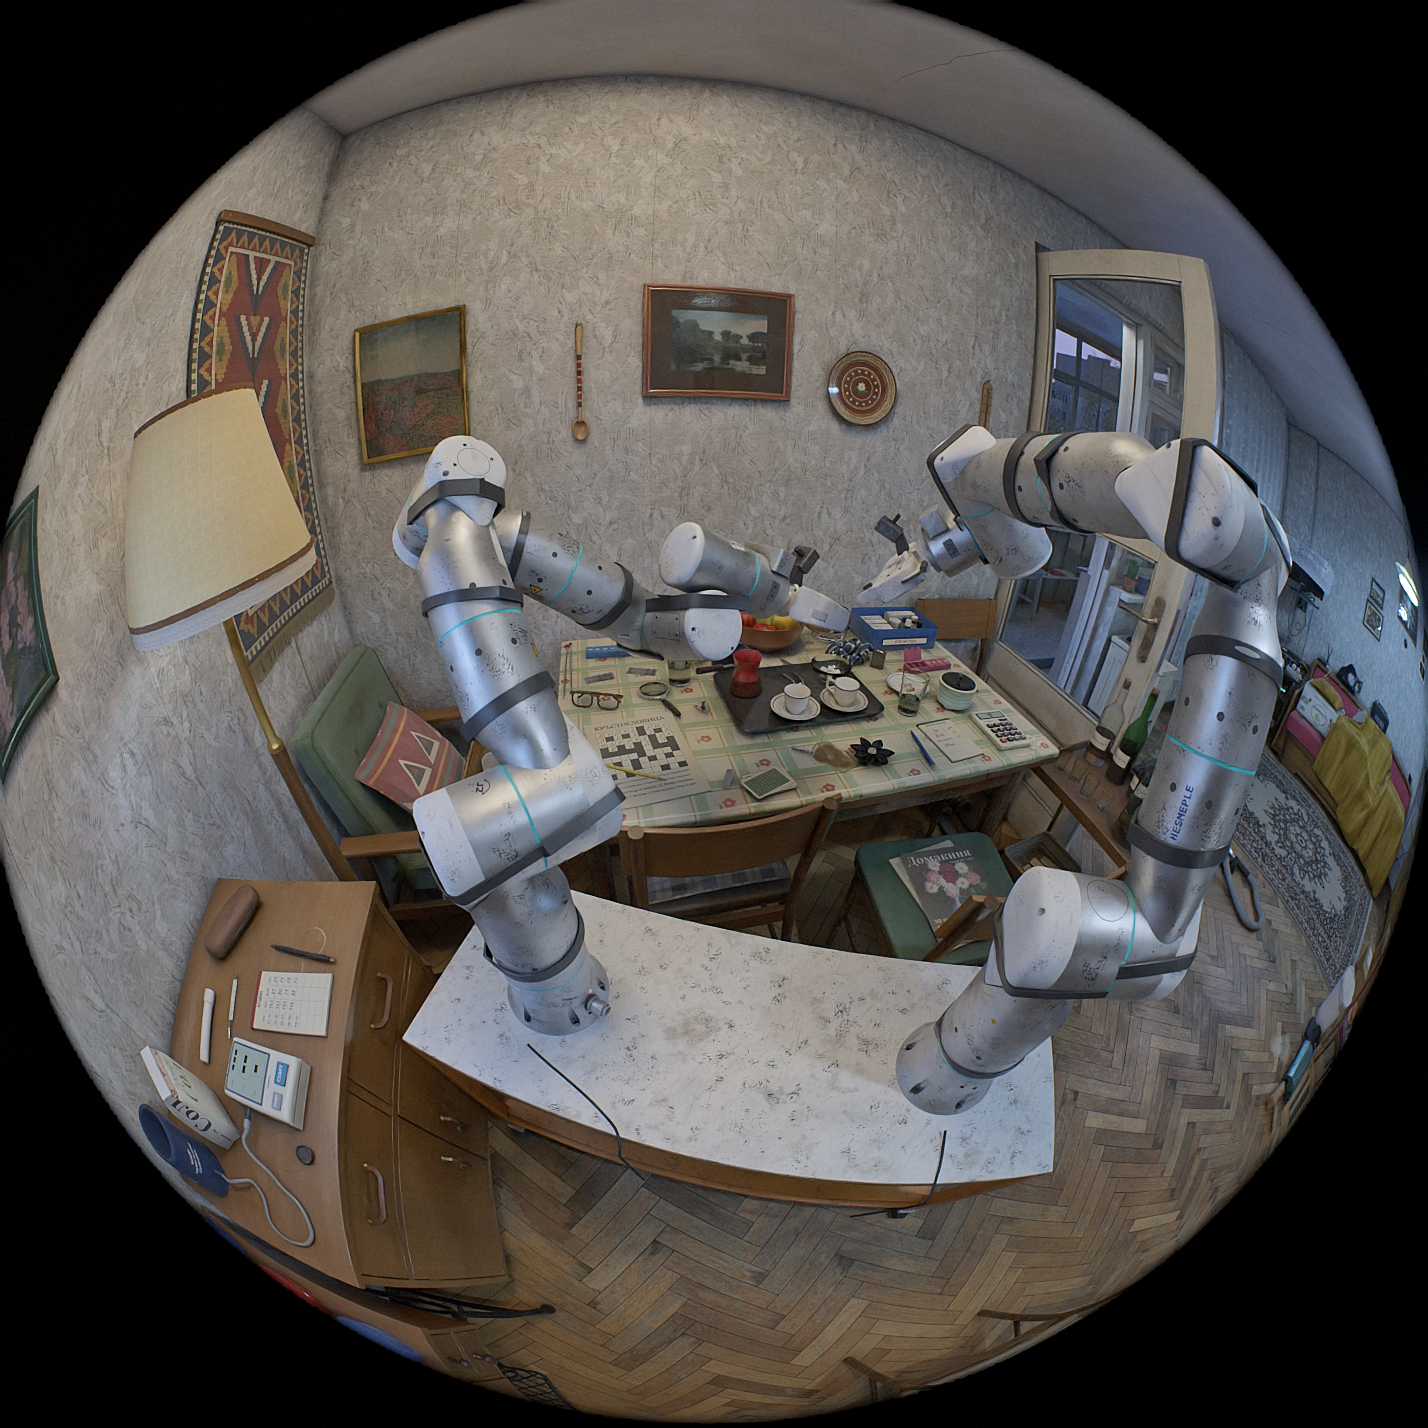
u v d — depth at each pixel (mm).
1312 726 1859
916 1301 488
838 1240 714
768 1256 690
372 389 1043
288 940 576
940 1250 627
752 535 1552
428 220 814
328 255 761
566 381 1192
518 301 1035
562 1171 874
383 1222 300
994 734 1156
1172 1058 897
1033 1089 515
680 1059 614
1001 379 1389
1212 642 275
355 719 1166
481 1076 557
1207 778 278
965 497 594
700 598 698
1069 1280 323
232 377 611
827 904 1631
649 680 1362
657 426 1316
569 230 948
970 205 1000
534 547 643
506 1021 640
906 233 1070
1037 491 442
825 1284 598
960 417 1450
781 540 1580
